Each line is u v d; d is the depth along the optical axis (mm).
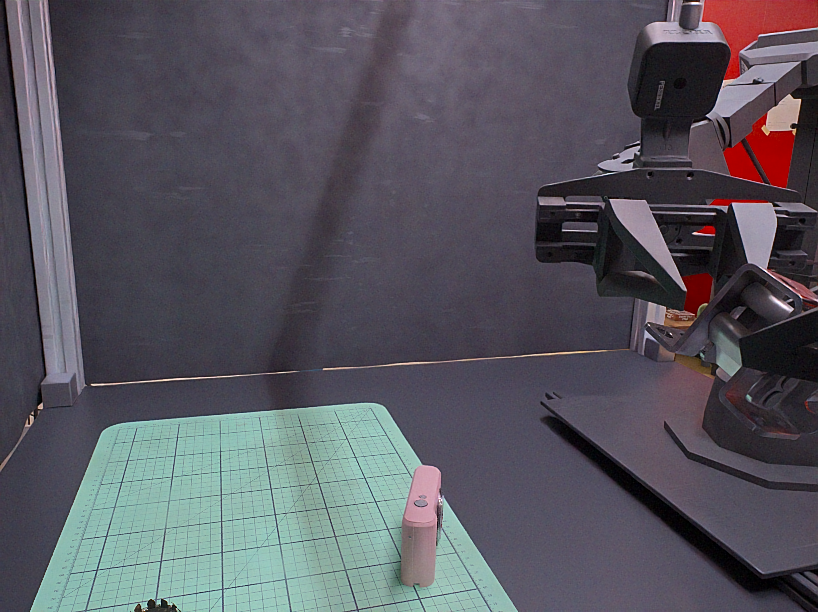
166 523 602
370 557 560
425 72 985
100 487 662
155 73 882
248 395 927
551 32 1026
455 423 851
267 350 1012
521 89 1032
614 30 1054
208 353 989
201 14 879
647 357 1158
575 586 534
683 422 786
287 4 908
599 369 1085
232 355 999
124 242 919
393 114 986
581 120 1077
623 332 1195
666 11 1070
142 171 905
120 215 910
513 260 1099
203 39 887
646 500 672
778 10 3348
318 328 1032
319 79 944
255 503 640
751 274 234
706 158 498
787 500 629
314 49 933
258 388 956
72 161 879
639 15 1058
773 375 236
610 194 382
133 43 865
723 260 349
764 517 597
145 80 880
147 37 869
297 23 918
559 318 1156
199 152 919
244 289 980
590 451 781
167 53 880
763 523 587
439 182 1029
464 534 598
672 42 347
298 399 918
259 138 936
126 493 652
